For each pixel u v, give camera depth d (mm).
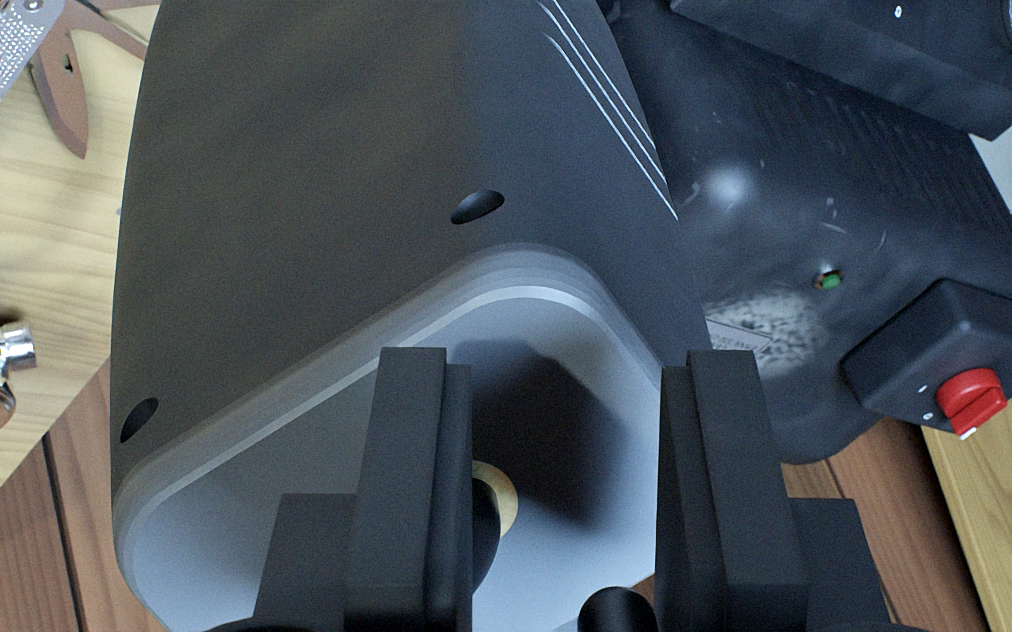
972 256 1153
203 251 227
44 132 816
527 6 241
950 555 1634
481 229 194
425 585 139
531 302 187
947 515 1667
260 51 267
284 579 153
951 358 1139
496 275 187
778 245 1072
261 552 196
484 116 214
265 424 191
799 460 1265
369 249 204
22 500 1122
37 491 1131
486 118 213
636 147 249
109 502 1156
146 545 195
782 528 143
